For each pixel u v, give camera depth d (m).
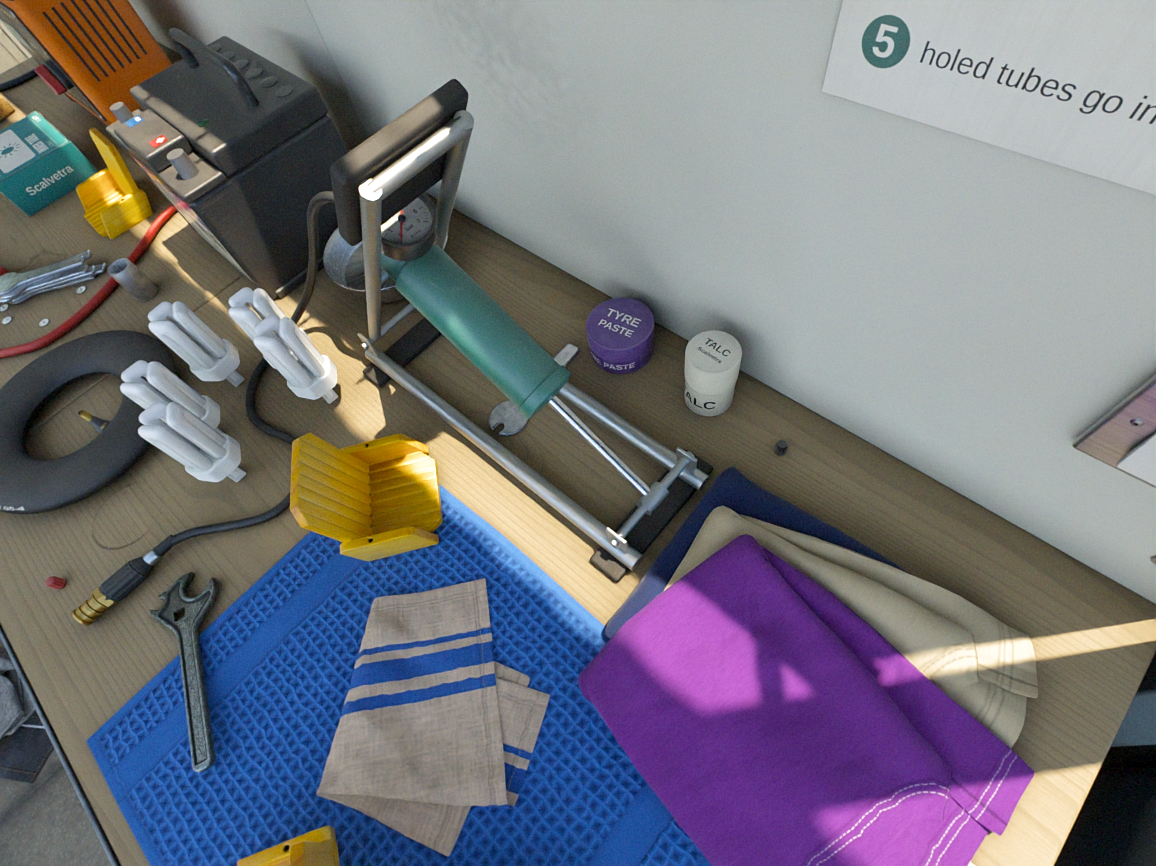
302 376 0.566
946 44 0.271
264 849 0.426
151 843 0.438
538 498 0.538
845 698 0.395
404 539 0.502
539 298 0.659
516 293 0.668
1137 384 0.324
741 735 0.390
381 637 0.478
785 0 0.307
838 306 0.431
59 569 0.571
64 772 1.357
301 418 0.621
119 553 0.570
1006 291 0.337
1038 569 0.451
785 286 0.453
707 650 0.418
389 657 0.470
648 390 0.579
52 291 0.786
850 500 0.497
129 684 0.504
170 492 0.598
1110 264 0.291
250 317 0.553
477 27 0.482
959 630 0.412
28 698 1.443
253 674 0.490
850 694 0.395
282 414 0.628
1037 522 0.449
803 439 0.531
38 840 1.293
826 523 0.466
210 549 0.559
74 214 0.869
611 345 0.562
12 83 1.099
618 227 0.544
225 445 0.557
